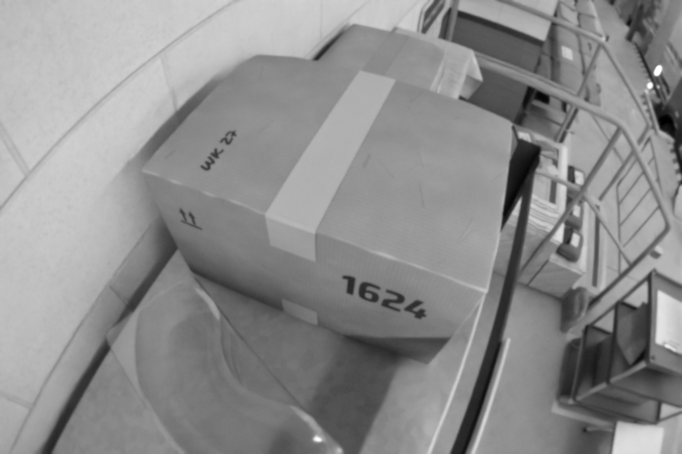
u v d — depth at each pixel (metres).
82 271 0.436
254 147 0.401
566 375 2.181
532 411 2.057
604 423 1.968
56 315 0.404
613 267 2.659
